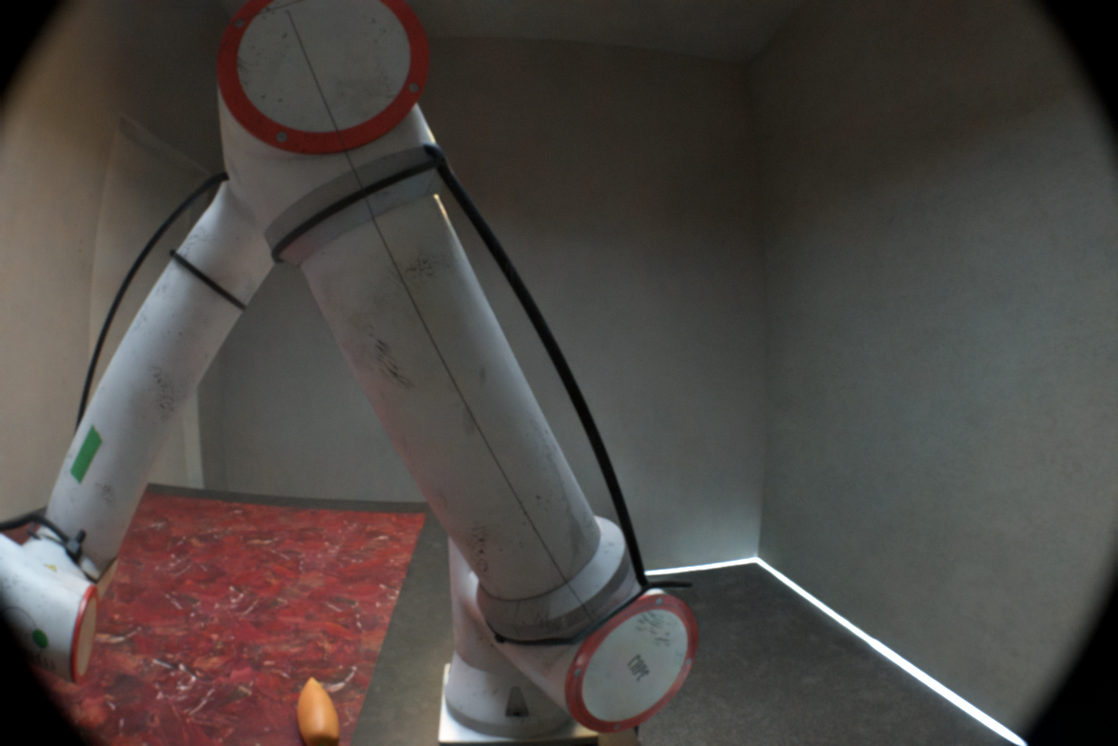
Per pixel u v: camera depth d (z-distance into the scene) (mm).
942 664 1257
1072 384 921
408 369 278
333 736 384
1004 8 922
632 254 2707
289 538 1003
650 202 2720
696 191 2750
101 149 1290
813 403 2336
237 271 353
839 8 1797
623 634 325
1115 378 764
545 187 2657
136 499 322
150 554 776
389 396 286
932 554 1446
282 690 476
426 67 258
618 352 2697
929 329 1555
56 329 1161
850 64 1823
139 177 1675
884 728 1130
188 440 2172
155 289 328
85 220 1271
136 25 1284
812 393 2347
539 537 310
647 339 2715
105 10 1066
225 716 397
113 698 350
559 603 312
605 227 2692
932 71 1349
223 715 398
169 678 431
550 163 2660
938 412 1501
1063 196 904
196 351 341
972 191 1282
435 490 304
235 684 463
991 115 1126
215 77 2039
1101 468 789
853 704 1307
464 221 2610
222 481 2402
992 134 1142
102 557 291
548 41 2660
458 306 287
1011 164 1088
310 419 2519
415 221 274
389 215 265
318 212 244
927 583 1442
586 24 2500
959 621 1237
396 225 267
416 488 2581
